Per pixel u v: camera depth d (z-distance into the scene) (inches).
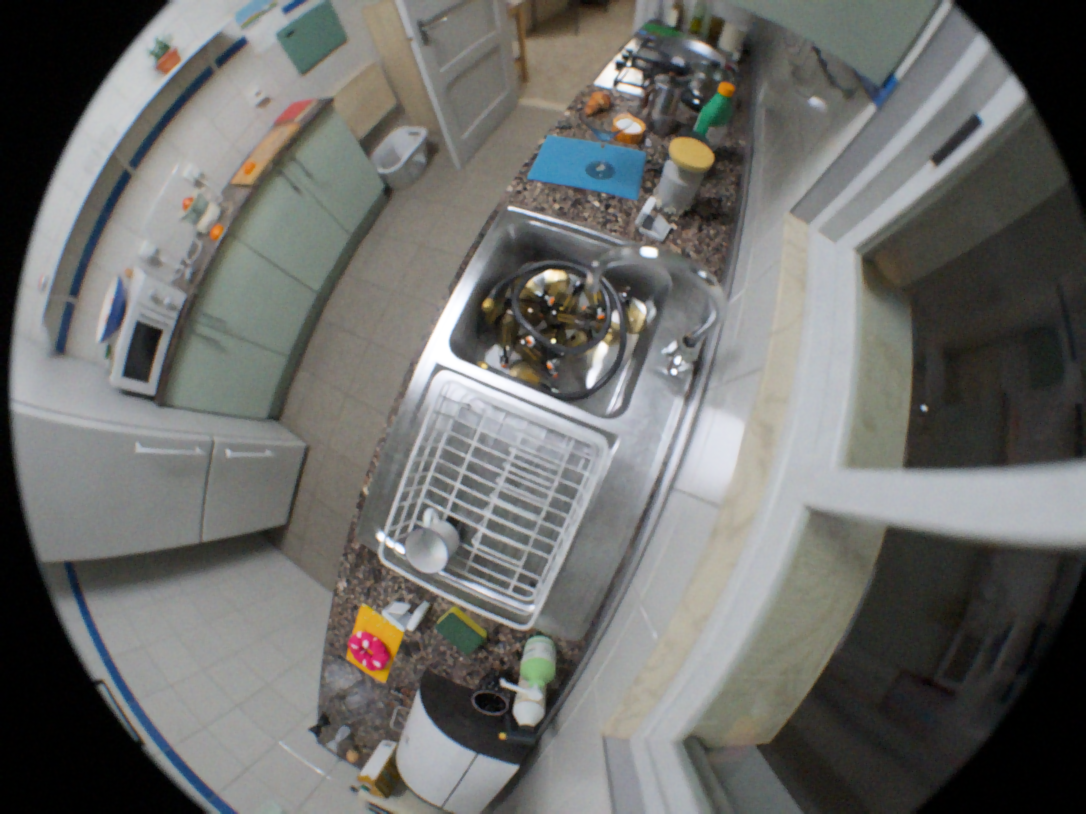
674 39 32.02
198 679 12.55
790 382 15.10
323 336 64.01
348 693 19.76
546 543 23.83
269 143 32.41
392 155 73.12
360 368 62.62
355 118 51.79
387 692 20.82
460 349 28.86
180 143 17.61
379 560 23.34
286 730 16.78
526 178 29.12
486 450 25.04
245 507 42.07
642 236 27.82
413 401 25.45
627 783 8.19
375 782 12.30
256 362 48.45
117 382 17.16
